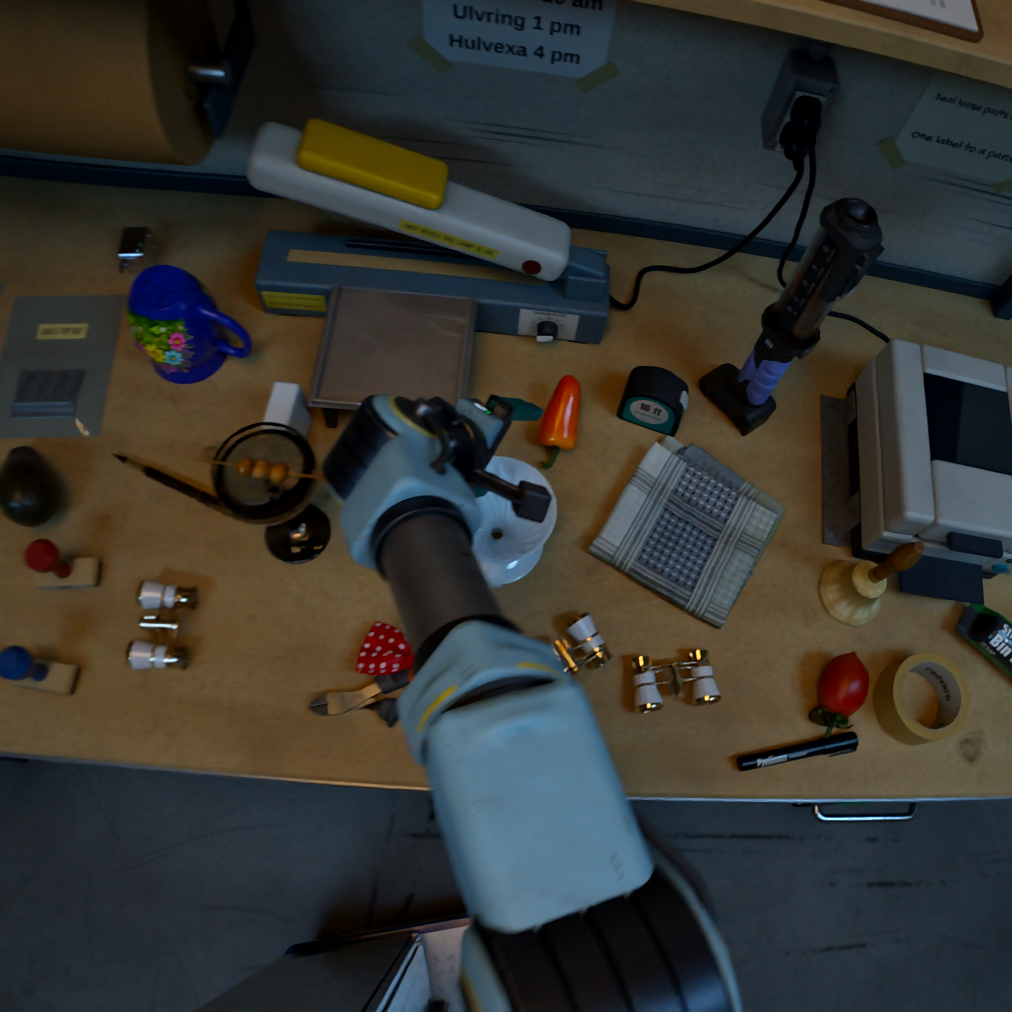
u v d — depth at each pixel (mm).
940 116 833
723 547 881
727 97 832
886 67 780
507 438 899
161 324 756
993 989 1654
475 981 270
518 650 347
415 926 1367
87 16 535
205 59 615
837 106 834
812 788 826
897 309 1073
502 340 942
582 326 920
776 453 955
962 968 1659
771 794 816
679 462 898
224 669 761
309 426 856
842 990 1603
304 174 707
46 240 884
